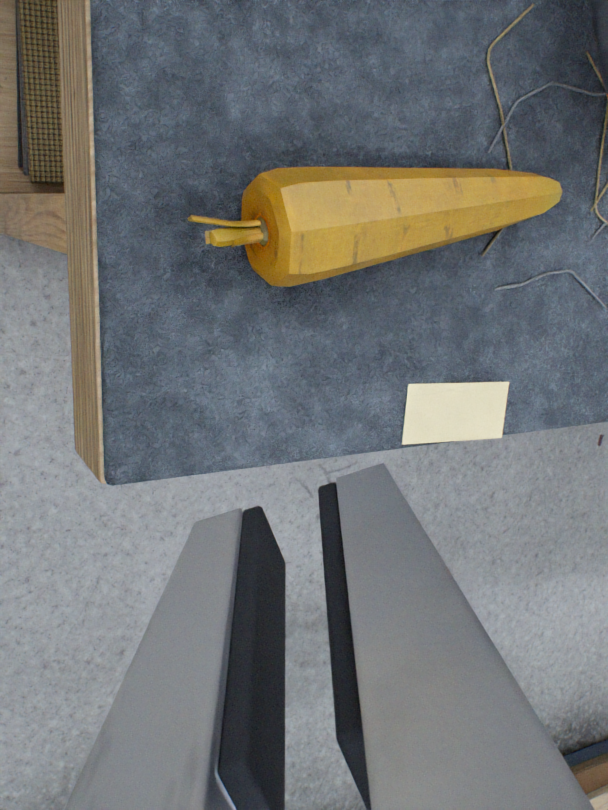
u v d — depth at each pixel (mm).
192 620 63
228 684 56
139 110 218
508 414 307
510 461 1502
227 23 224
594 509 1646
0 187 842
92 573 1158
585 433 1582
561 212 297
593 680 1773
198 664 58
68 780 1216
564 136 289
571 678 1735
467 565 1510
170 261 231
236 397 251
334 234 219
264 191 216
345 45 242
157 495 1179
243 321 246
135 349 232
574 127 291
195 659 58
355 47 243
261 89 232
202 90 225
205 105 226
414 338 278
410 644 52
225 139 231
